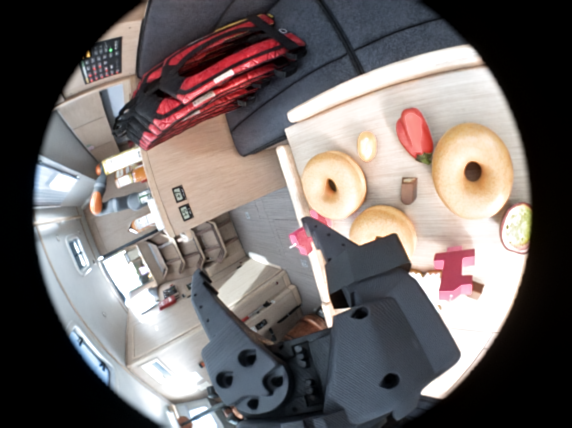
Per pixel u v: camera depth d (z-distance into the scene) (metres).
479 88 0.083
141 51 0.428
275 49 0.418
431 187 0.170
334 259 0.070
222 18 0.443
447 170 0.122
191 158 0.822
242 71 0.422
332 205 0.243
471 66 0.078
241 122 0.816
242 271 2.242
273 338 1.795
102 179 1.190
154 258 2.401
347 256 0.065
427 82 0.126
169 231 0.754
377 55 0.320
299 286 1.916
